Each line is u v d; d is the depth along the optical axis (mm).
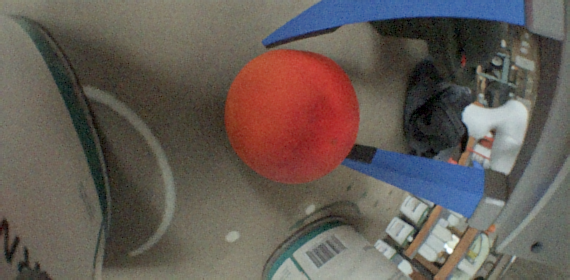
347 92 65
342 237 153
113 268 88
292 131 60
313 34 57
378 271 121
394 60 143
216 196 111
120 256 89
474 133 488
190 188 101
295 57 63
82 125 51
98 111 62
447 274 1825
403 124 189
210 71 83
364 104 144
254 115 62
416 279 4993
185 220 106
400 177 78
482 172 56
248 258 148
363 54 124
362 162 91
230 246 133
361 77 131
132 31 57
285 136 60
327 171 75
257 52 90
